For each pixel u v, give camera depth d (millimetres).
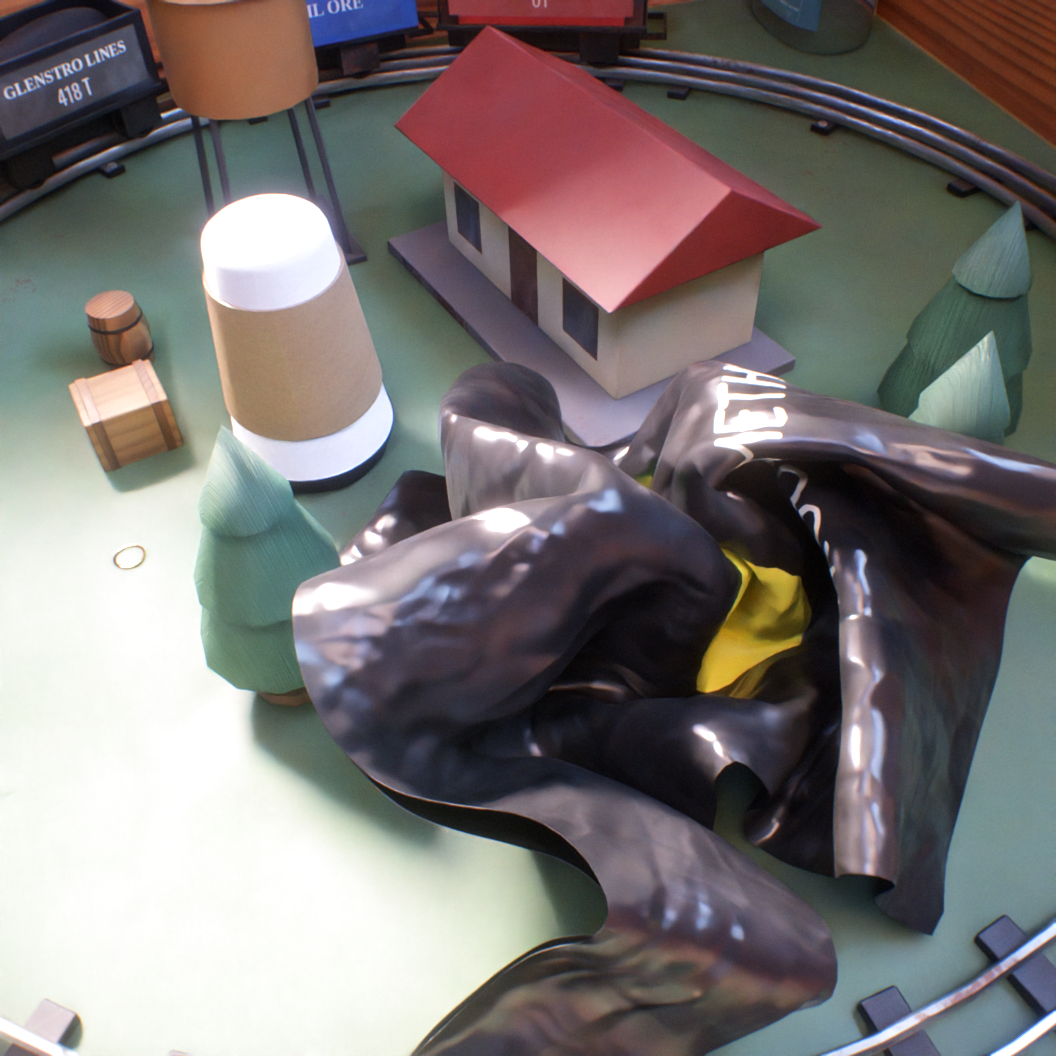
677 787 284
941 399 317
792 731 281
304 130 633
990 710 345
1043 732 338
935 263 521
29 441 446
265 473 295
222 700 354
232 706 352
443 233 539
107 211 574
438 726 268
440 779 274
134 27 566
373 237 550
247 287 350
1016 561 325
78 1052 279
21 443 445
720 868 247
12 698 357
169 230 559
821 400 285
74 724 349
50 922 303
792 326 489
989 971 277
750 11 740
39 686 360
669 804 291
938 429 274
